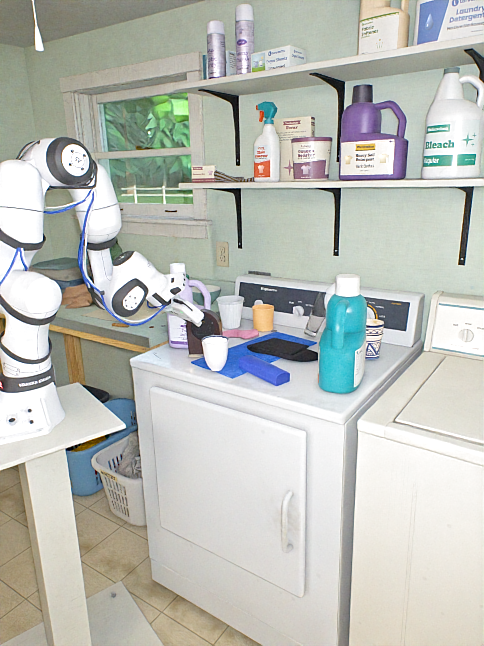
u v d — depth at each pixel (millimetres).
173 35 2131
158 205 2489
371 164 1565
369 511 1215
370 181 1525
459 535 1097
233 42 1980
